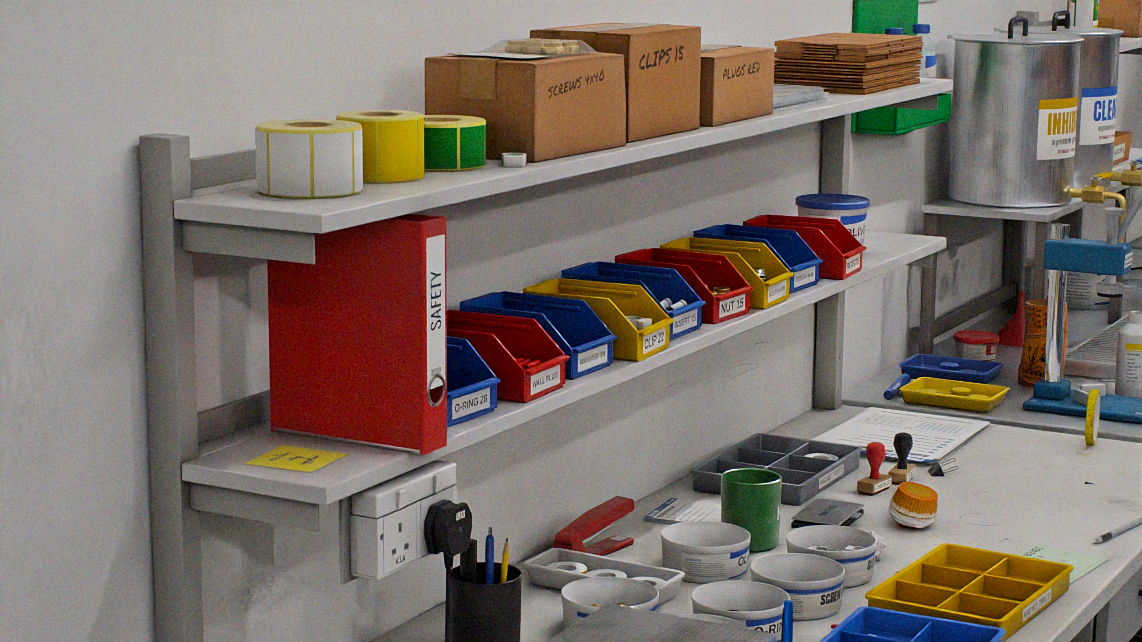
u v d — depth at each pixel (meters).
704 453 3.292
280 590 2.341
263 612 2.317
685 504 3.045
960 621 2.486
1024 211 3.885
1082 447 3.406
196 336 2.166
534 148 2.341
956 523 2.987
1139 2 4.526
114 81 2.018
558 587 2.682
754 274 2.884
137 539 2.117
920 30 3.797
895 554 2.844
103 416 2.054
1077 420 3.581
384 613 2.532
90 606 2.066
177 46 2.093
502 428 2.291
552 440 2.855
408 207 2.084
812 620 2.582
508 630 2.413
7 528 1.953
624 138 2.503
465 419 2.264
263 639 2.322
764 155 3.376
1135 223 5.508
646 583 2.559
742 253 2.991
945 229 4.187
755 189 3.358
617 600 2.583
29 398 1.961
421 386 2.116
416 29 2.463
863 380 3.872
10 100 1.900
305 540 2.373
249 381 2.252
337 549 2.431
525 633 2.529
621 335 2.559
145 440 2.112
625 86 2.529
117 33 2.015
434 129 2.255
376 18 2.389
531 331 2.434
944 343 4.191
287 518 2.055
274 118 2.243
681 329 2.708
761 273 2.924
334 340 2.158
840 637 2.461
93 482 2.051
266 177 2.068
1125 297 4.690
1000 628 2.464
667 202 3.087
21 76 1.909
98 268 2.025
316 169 2.052
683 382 3.198
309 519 2.042
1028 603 2.557
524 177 2.276
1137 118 5.414
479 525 2.708
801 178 3.518
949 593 2.610
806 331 3.607
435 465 2.178
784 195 3.463
